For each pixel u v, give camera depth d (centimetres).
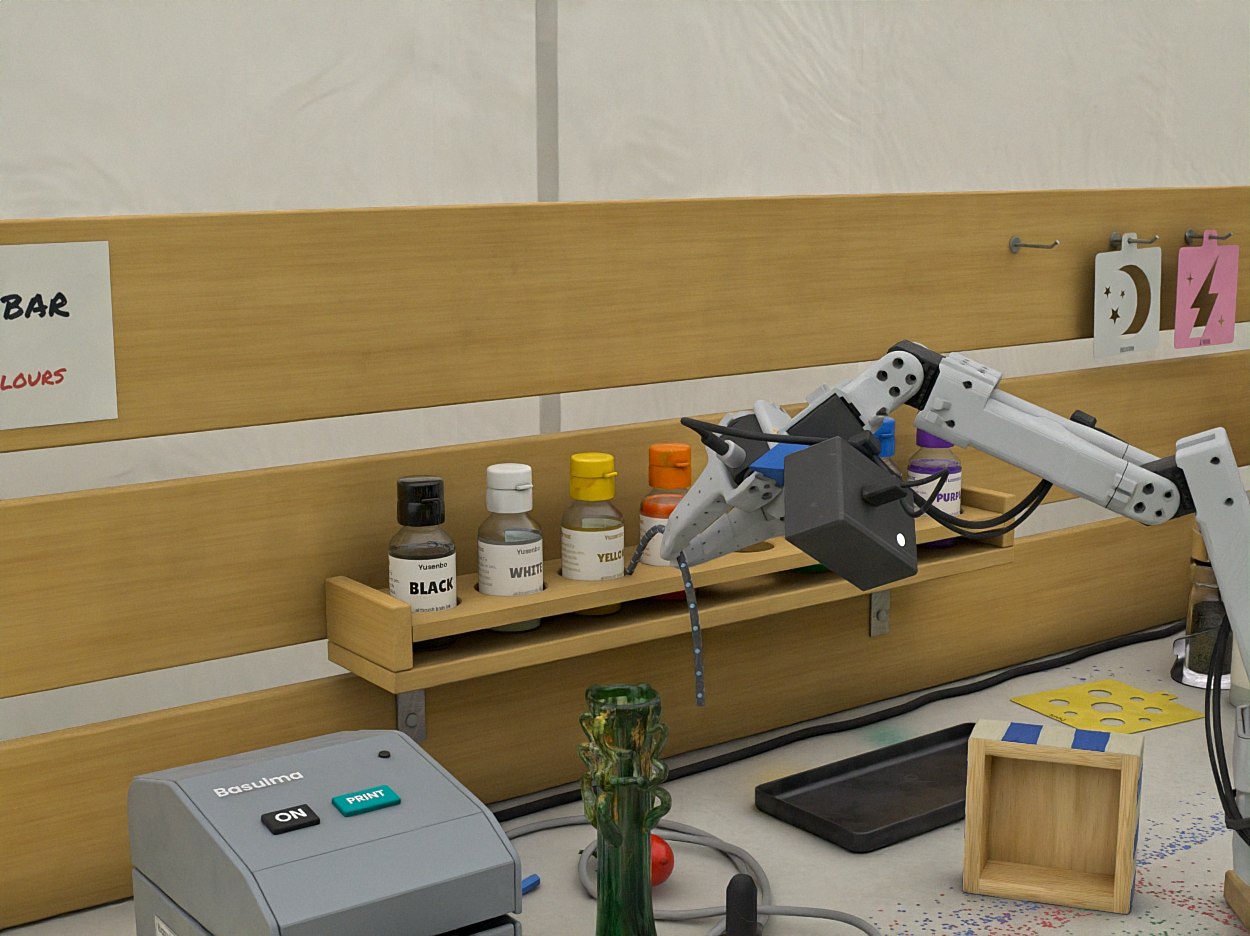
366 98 117.2
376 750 81.6
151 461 111.8
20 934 88.3
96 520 88.1
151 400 89.0
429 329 98.1
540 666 106.3
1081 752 89.7
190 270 89.2
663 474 103.8
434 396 99.0
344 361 95.2
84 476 109.2
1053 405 131.4
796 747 116.1
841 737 118.0
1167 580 143.5
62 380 86.0
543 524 104.9
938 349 123.0
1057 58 157.5
